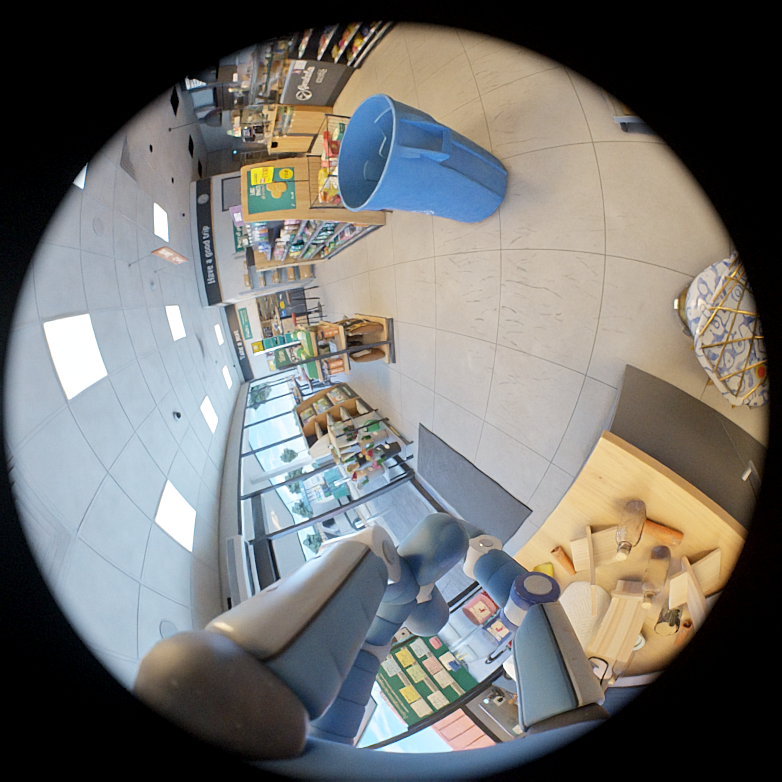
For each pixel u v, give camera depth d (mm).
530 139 388
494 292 1109
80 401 510
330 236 2057
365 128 516
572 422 913
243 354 6265
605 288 551
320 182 1008
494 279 1069
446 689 678
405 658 969
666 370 397
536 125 300
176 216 1825
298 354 2400
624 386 365
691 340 254
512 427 1320
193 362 2910
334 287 3525
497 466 1536
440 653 977
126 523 687
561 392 938
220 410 3889
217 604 1180
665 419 222
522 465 1308
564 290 737
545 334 925
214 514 2154
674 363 354
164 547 979
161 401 1710
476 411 1596
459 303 1387
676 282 238
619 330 562
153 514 1038
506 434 1383
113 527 546
